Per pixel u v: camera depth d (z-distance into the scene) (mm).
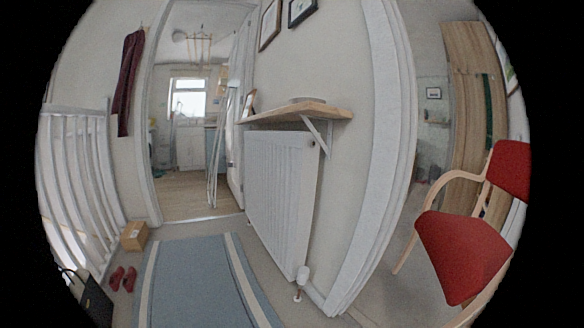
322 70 398
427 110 2019
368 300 419
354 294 338
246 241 901
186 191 1578
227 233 949
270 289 546
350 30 272
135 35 399
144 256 516
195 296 416
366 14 202
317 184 473
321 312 408
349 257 333
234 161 1337
